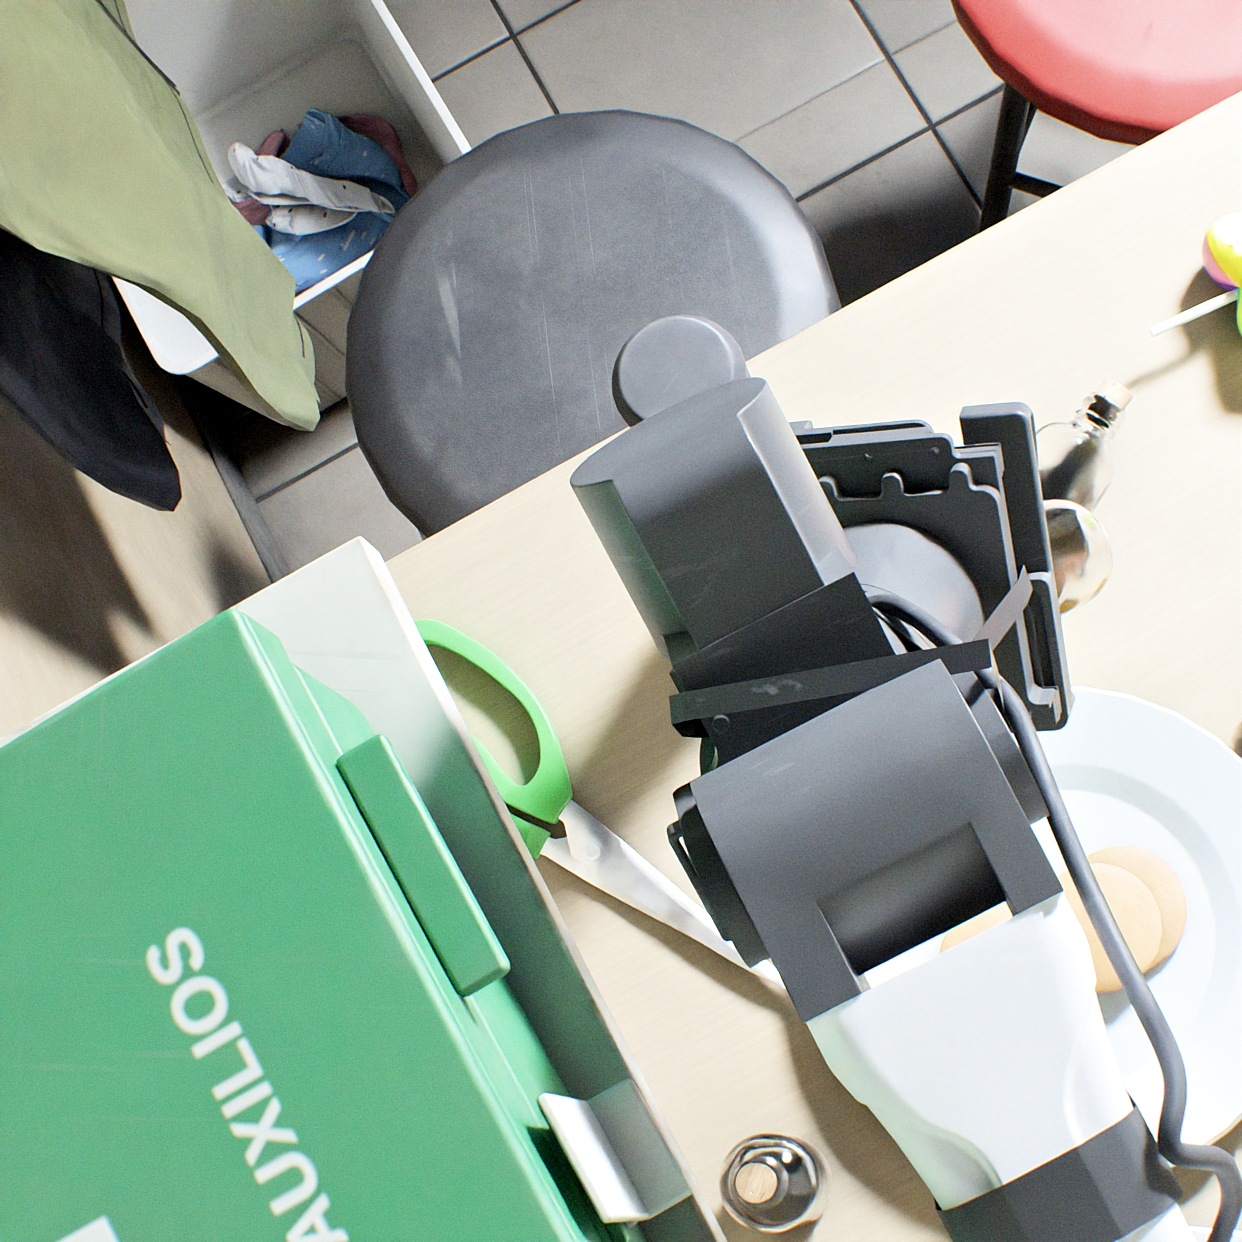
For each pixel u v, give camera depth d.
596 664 1.094
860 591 0.604
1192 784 1.020
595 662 1.094
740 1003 1.049
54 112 0.969
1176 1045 0.551
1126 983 0.568
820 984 0.555
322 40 2.019
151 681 0.574
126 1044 0.556
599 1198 0.541
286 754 0.564
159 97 1.295
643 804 1.076
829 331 1.109
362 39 2.016
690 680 0.607
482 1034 0.565
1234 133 1.095
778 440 0.622
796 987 0.556
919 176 1.906
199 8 1.911
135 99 1.067
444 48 2.006
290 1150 0.544
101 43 1.194
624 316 1.440
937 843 0.556
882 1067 0.551
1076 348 1.086
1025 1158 0.543
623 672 1.091
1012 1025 0.548
